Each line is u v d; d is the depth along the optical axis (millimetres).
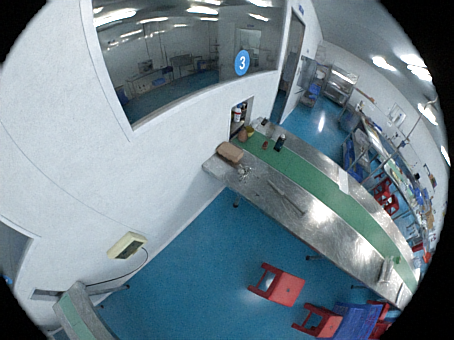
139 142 494
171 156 702
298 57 1372
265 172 959
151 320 732
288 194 848
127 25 1816
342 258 512
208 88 638
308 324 558
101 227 512
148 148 550
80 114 244
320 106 3466
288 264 1134
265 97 1229
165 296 957
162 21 2429
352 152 1799
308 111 3096
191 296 981
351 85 2701
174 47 3548
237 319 797
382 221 551
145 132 491
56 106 162
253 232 1401
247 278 1095
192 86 3878
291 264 1128
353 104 2242
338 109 3635
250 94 961
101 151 370
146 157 568
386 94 1608
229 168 985
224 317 822
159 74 3961
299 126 2592
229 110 872
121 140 420
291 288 672
